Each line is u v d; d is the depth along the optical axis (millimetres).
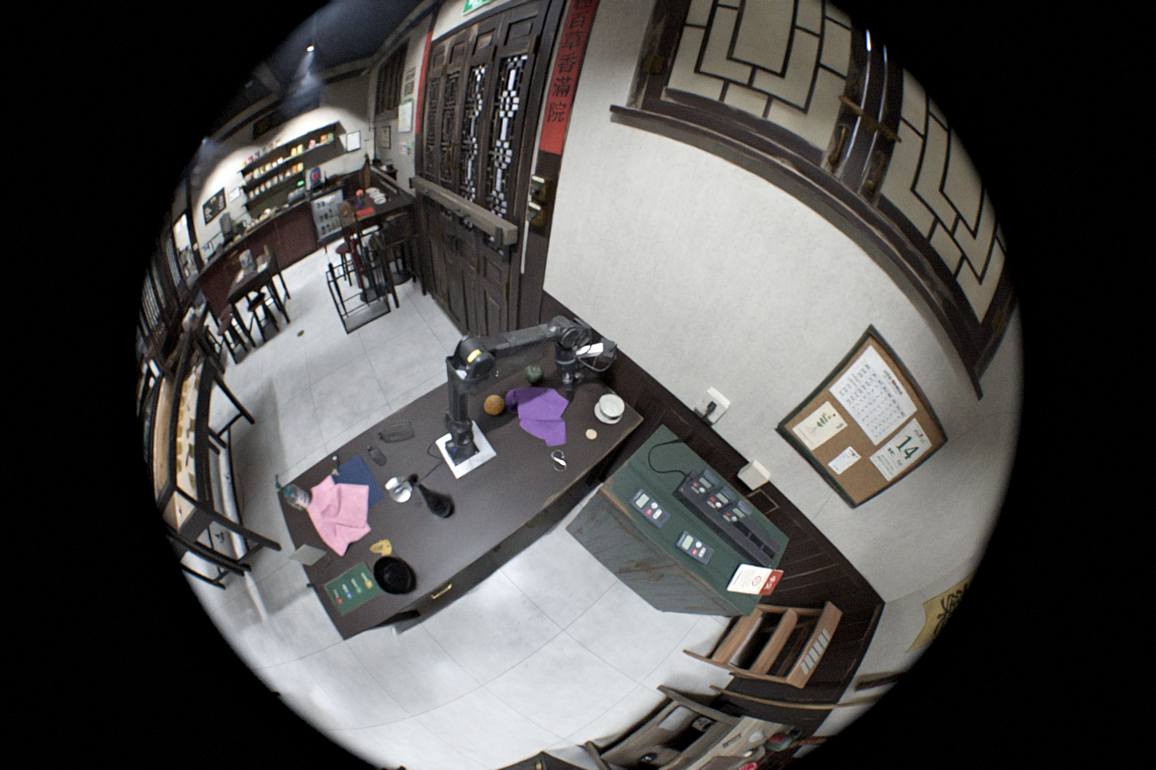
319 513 564
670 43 351
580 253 978
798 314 553
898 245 278
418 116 1261
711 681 853
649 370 1013
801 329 562
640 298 894
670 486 880
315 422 1481
